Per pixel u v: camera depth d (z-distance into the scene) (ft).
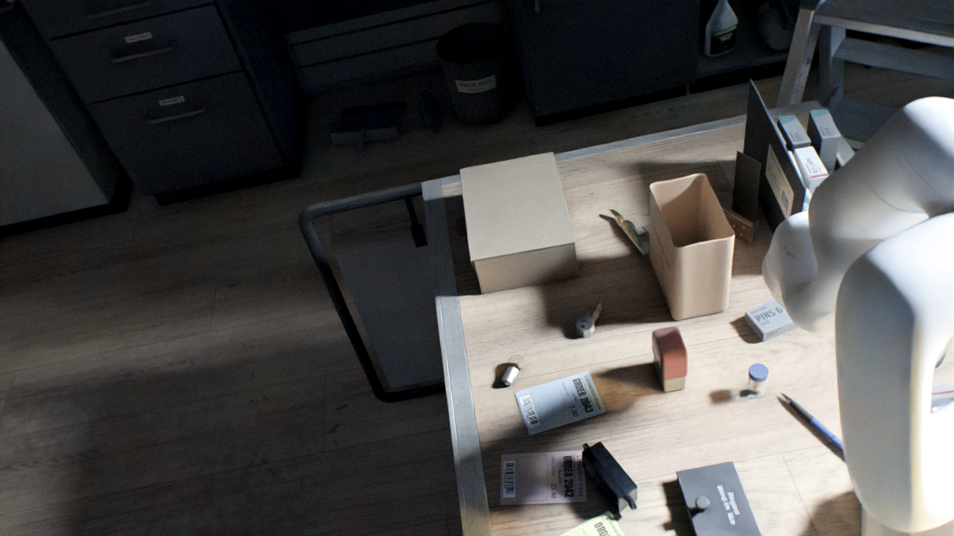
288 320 7.914
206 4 7.554
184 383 7.604
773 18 8.737
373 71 10.395
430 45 10.219
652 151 4.601
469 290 4.132
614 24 8.131
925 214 2.165
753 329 3.655
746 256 3.967
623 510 3.207
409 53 10.267
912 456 2.025
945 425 2.243
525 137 9.179
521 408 3.597
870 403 2.015
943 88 8.519
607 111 9.218
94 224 9.483
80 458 7.226
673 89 9.101
